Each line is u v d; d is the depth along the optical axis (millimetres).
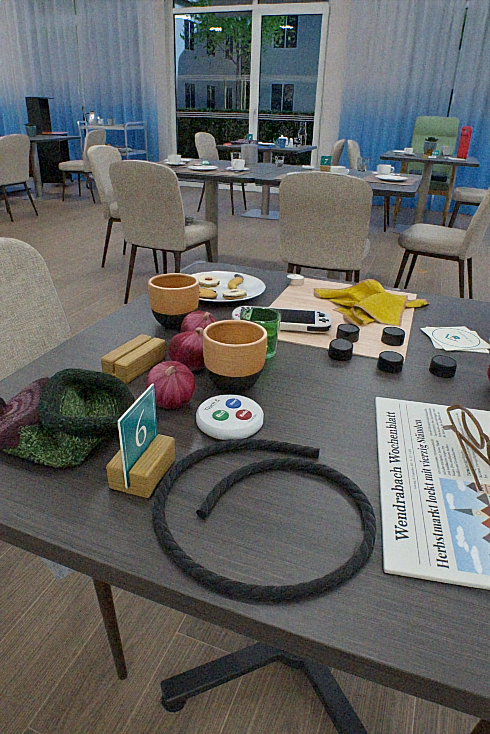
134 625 1163
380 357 760
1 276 1075
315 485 527
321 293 1029
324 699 970
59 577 868
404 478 531
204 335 660
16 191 6784
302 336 861
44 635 1129
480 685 340
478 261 4153
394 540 453
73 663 1073
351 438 604
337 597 405
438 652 363
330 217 2362
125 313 942
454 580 415
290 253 2569
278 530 470
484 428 619
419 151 5595
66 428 520
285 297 1034
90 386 658
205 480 530
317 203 2333
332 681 1002
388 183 2739
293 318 888
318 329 862
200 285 1067
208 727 966
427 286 3500
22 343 1121
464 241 2736
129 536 458
